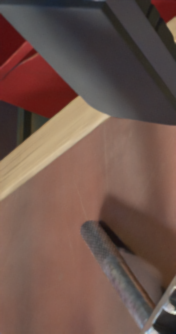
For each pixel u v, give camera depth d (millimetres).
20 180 264
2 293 247
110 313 195
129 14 100
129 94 119
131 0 100
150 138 208
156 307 156
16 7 102
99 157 226
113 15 97
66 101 631
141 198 202
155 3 531
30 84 603
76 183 232
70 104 252
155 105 120
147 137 209
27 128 755
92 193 222
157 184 198
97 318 199
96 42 104
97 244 196
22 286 238
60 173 242
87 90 124
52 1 98
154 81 110
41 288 228
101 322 197
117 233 205
